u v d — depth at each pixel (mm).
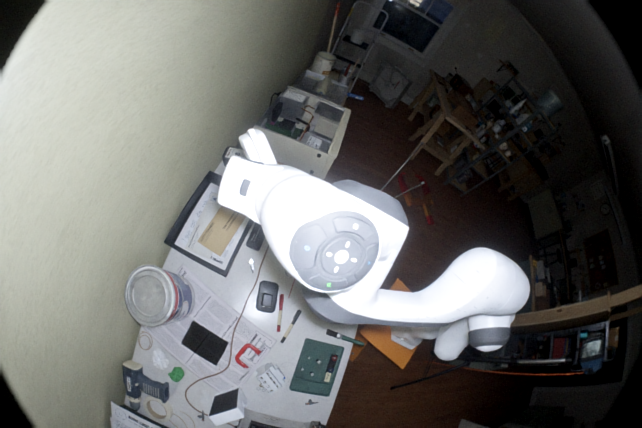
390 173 2099
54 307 149
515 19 895
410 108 2832
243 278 666
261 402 516
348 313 230
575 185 2161
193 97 444
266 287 639
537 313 858
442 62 2042
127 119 263
